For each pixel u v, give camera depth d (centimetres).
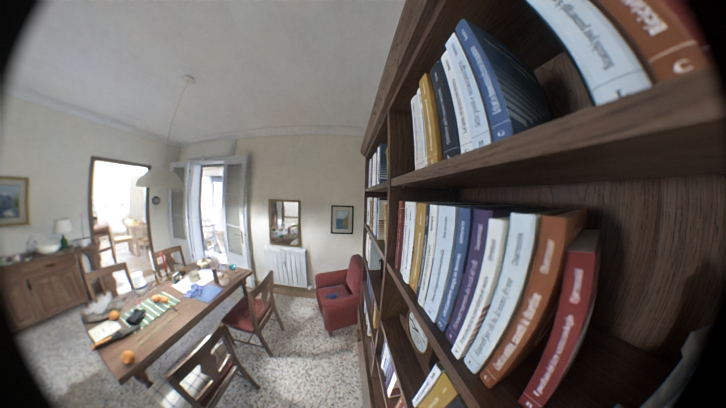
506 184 20.3
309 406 33.4
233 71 66.1
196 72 49.9
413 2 10.7
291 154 190.8
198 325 62.5
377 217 67.2
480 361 6.1
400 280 29.3
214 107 100.8
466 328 9.4
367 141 78.0
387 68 28.0
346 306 113.6
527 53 9.4
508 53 8.9
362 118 167.5
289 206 186.8
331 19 45.3
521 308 5.4
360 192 200.5
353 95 121.5
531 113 8.5
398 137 41.4
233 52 50.0
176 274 56.8
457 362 7.9
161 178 43.7
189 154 159.6
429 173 20.2
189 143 162.2
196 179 180.7
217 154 170.1
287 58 69.8
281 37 51.6
